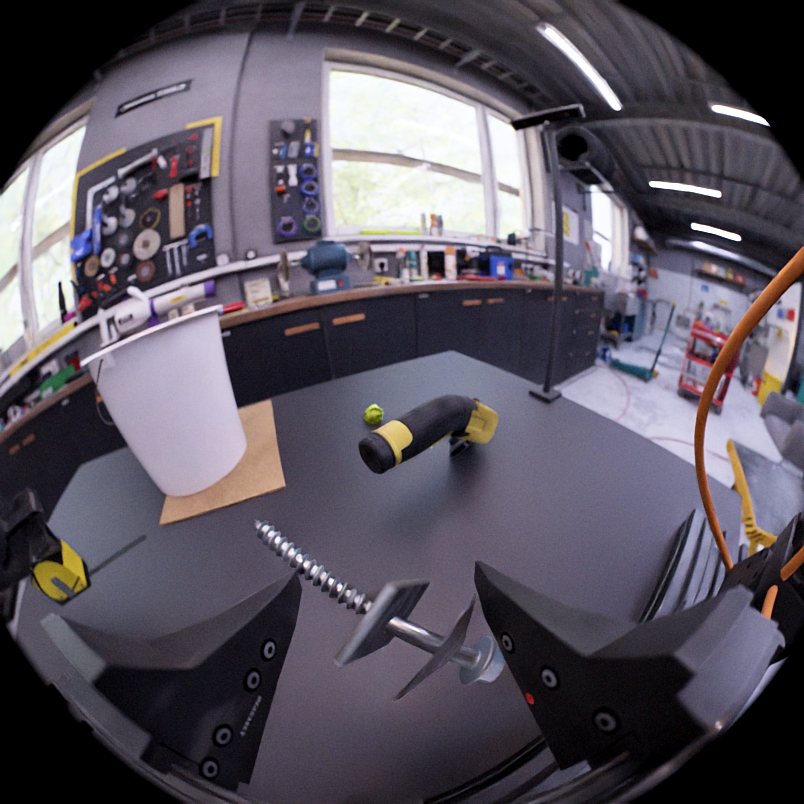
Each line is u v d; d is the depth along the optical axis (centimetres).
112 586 13.8
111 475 33.7
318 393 64.3
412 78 101.5
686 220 315.5
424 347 130.2
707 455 106.9
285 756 5.3
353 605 7.1
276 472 37.8
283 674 13.0
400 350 123.7
